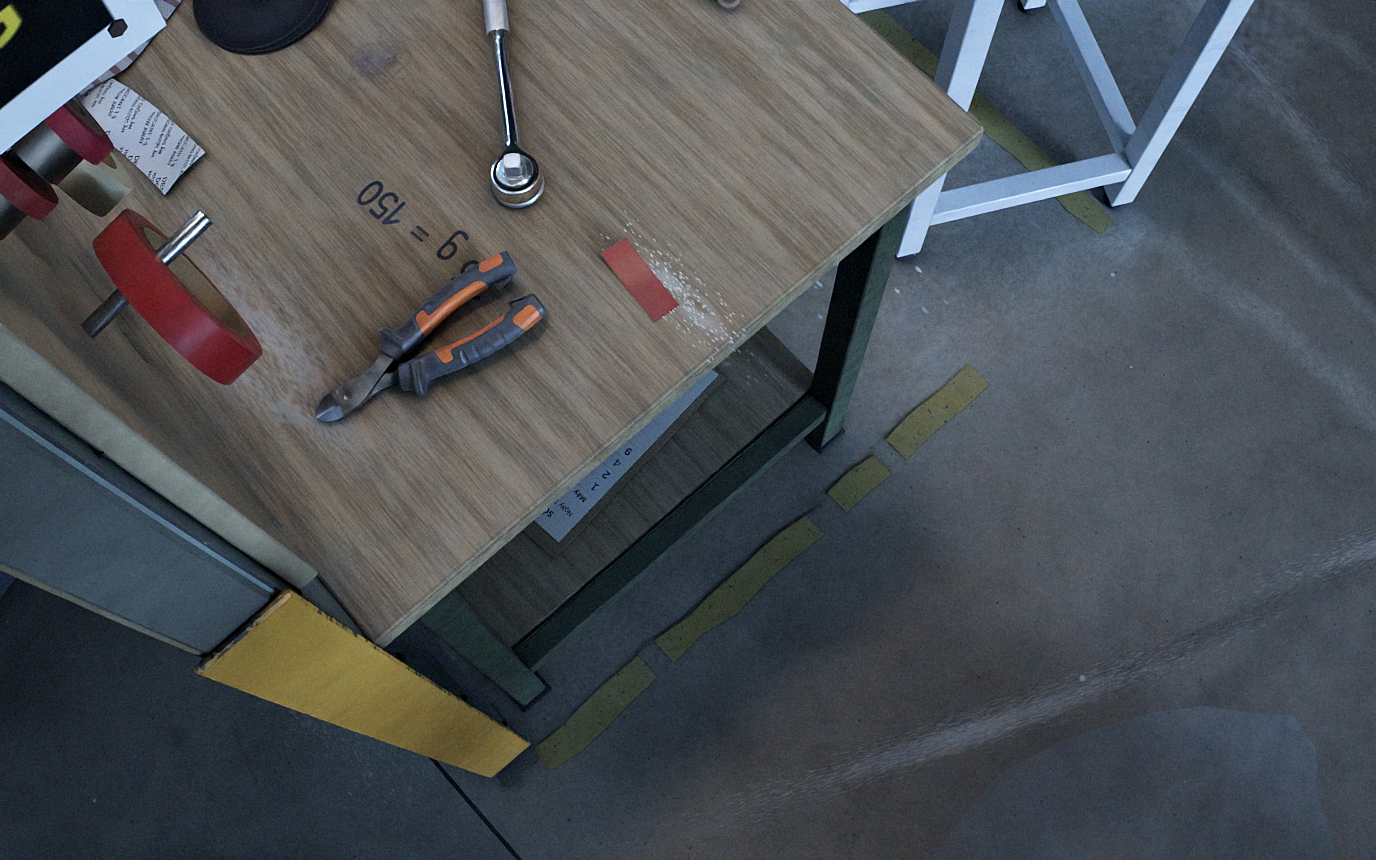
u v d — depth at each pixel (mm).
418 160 1088
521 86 1108
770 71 1109
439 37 1125
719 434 1727
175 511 608
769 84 1105
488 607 1665
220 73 1119
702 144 1089
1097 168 1873
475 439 1017
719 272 1055
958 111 1096
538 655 1646
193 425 783
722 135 1091
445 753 1392
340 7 1137
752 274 1054
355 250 1065
